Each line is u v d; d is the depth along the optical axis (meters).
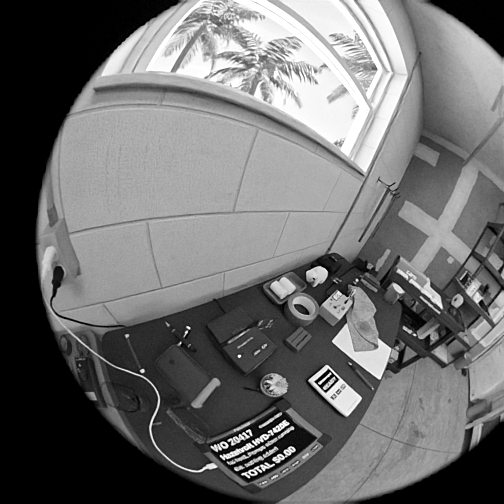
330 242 0.976
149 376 0.121
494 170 0.730
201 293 0.402
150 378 0.119
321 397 0.262
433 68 0.335
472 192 1.070
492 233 0.931
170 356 0.131
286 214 0.499
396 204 1.770
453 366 1.021
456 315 0.719
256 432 0.129
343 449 0.300
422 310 1.629
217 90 0.137
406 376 0.938
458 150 1.063
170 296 0.308
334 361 0.376
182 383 0.107
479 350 0.872
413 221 1.660
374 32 0.183
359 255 2.200
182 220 0.252
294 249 0.682
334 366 0.360
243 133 0.242
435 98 0.650
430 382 0.837
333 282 0.731
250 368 0.245
